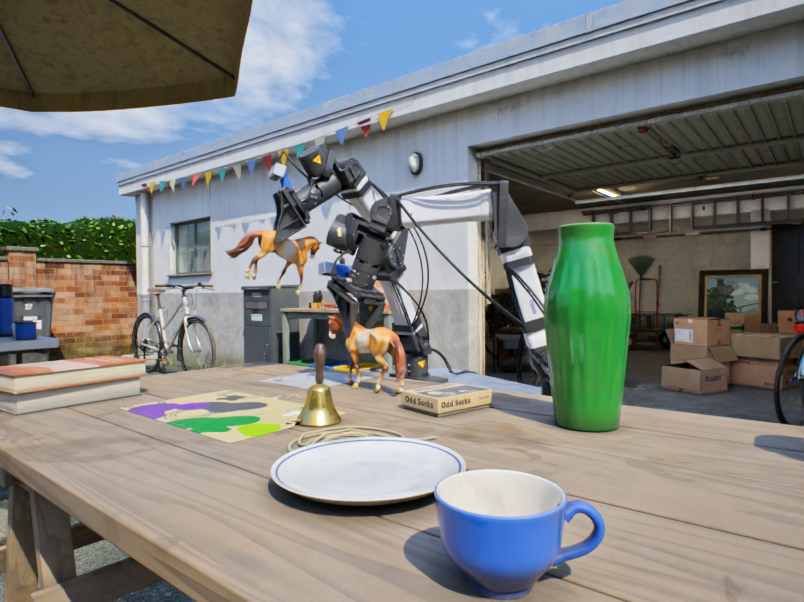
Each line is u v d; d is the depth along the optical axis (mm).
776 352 4913
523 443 689
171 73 2873
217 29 2399
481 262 4334
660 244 10034
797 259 8457
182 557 397
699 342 5160
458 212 1054
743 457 621
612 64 3378
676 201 7731
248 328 5294
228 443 703
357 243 1100
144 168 7061
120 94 3016
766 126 3624
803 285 8499
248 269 1204
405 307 1445
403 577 367
